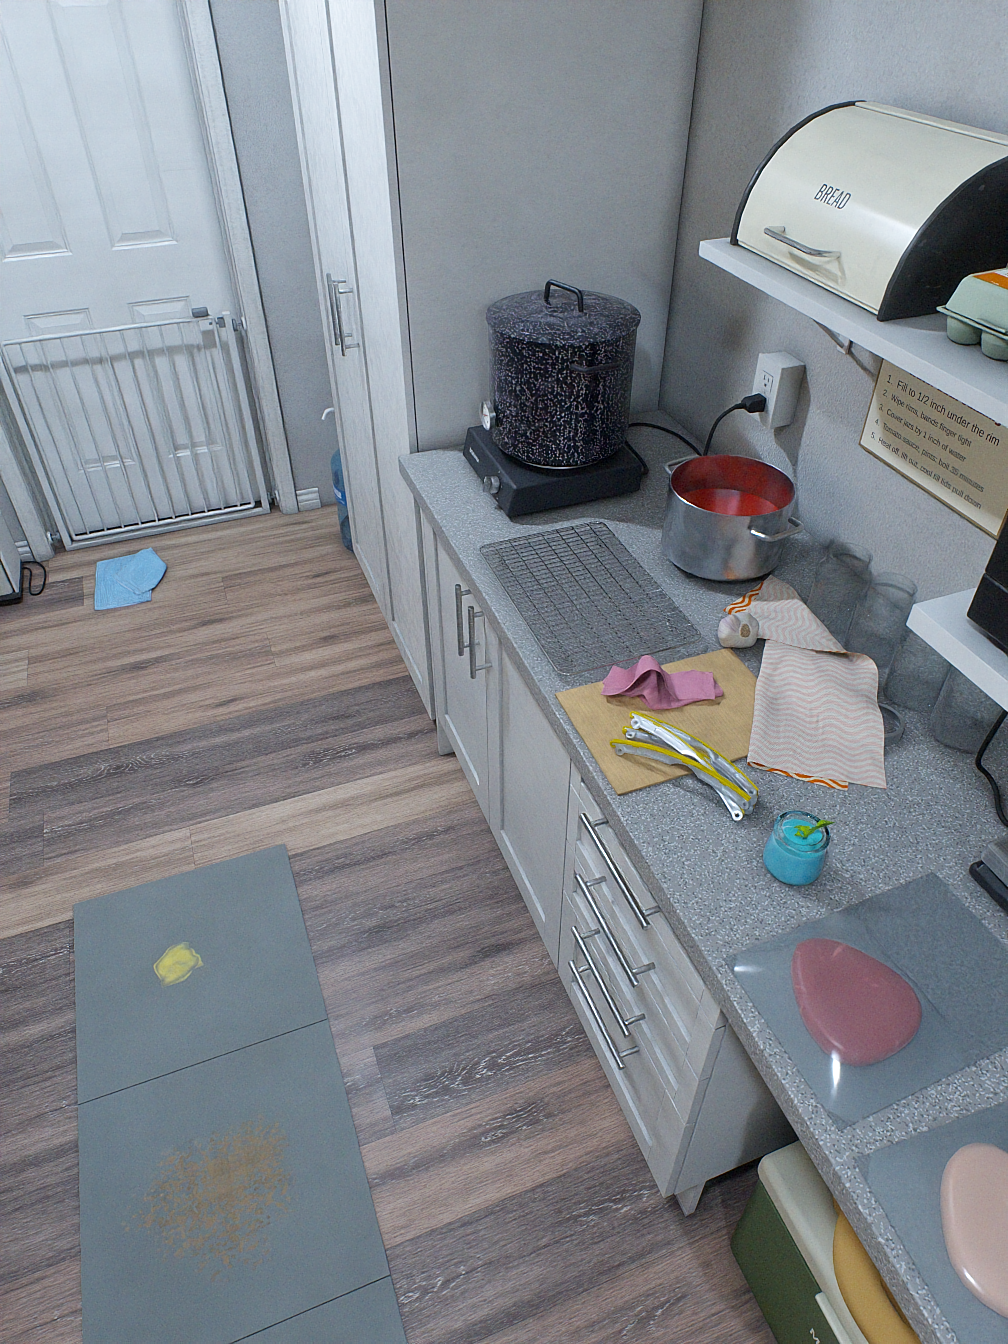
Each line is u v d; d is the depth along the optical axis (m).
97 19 2.465
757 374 1.620
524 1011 1.921
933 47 1.179
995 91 1.112
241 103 2.613
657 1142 1.465
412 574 2.254
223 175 2.697
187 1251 1.579
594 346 1.531
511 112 1.587
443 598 2.027
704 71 1.636
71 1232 1.606
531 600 1.479
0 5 2.377
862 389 1.451
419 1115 1.758
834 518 1.591
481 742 1.976
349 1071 1.824
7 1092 1.794
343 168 1.886
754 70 1.511
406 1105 1.773
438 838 2.273
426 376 1.833
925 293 1.068
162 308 2.972
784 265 1.219
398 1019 1.908
